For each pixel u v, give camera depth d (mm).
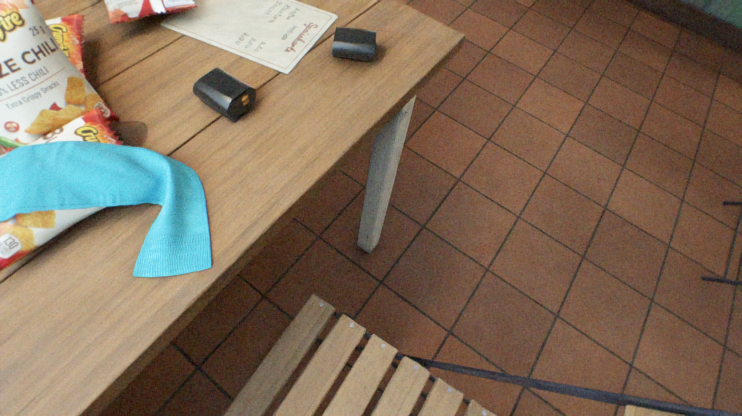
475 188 1387
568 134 1572
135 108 472
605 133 1597
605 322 1175
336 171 479
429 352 1081
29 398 307
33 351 325
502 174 1431
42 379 315
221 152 451
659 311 1210
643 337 1161
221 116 482
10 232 340
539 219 1345
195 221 400
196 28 556
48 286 354
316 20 591
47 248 373
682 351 1149
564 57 1834
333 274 1171
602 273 1260
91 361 326
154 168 405
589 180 1458
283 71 527
